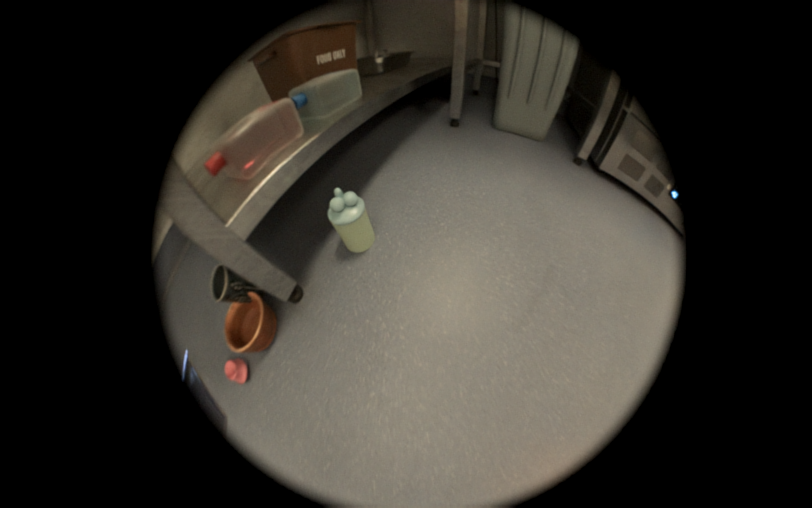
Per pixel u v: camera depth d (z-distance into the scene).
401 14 0.588
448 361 0.259
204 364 0.218
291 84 0.270
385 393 0.237
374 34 0.720
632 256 0.334
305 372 0.247
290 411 0.210
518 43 0.316
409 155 0.525
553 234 0.372
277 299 0.310
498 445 0.186
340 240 0.375
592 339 0.252
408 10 0.555
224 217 0.154
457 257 0.348
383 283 0.326
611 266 0.324
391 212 0.409
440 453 0.187
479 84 0.832
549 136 0.638
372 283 0.326
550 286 0.312
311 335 0.279
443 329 0.284
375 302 0.309
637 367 0.196
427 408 0.225
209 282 0.325
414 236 0.374
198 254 0.372
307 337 0.277
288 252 0.364
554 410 0.202
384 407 0.226
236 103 0.380
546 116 0.497
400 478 0.163
